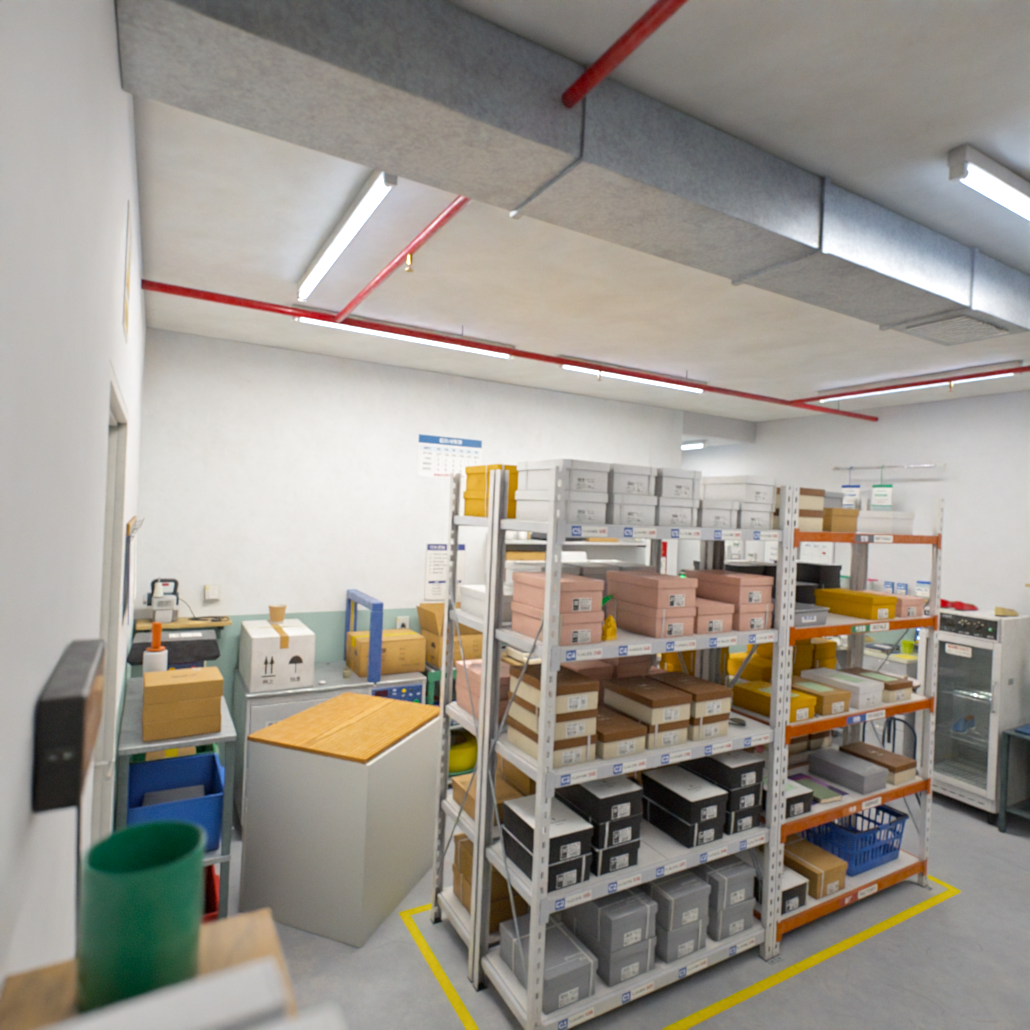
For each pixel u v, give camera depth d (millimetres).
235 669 3912
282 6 1050
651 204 1537
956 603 4266
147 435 3682
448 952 2642
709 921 2623
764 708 2865
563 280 2623
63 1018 423
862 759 3329
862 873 3141
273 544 4037
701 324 3139
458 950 2656
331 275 2684
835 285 2009
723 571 2879
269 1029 229
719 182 1555
